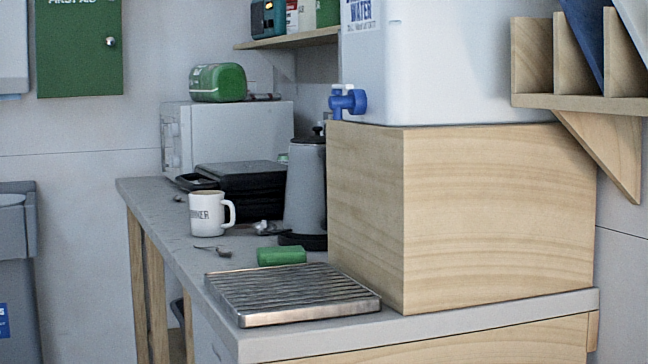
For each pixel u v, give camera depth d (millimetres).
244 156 2422
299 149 1591
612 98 913
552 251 1219
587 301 1244
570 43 1013
